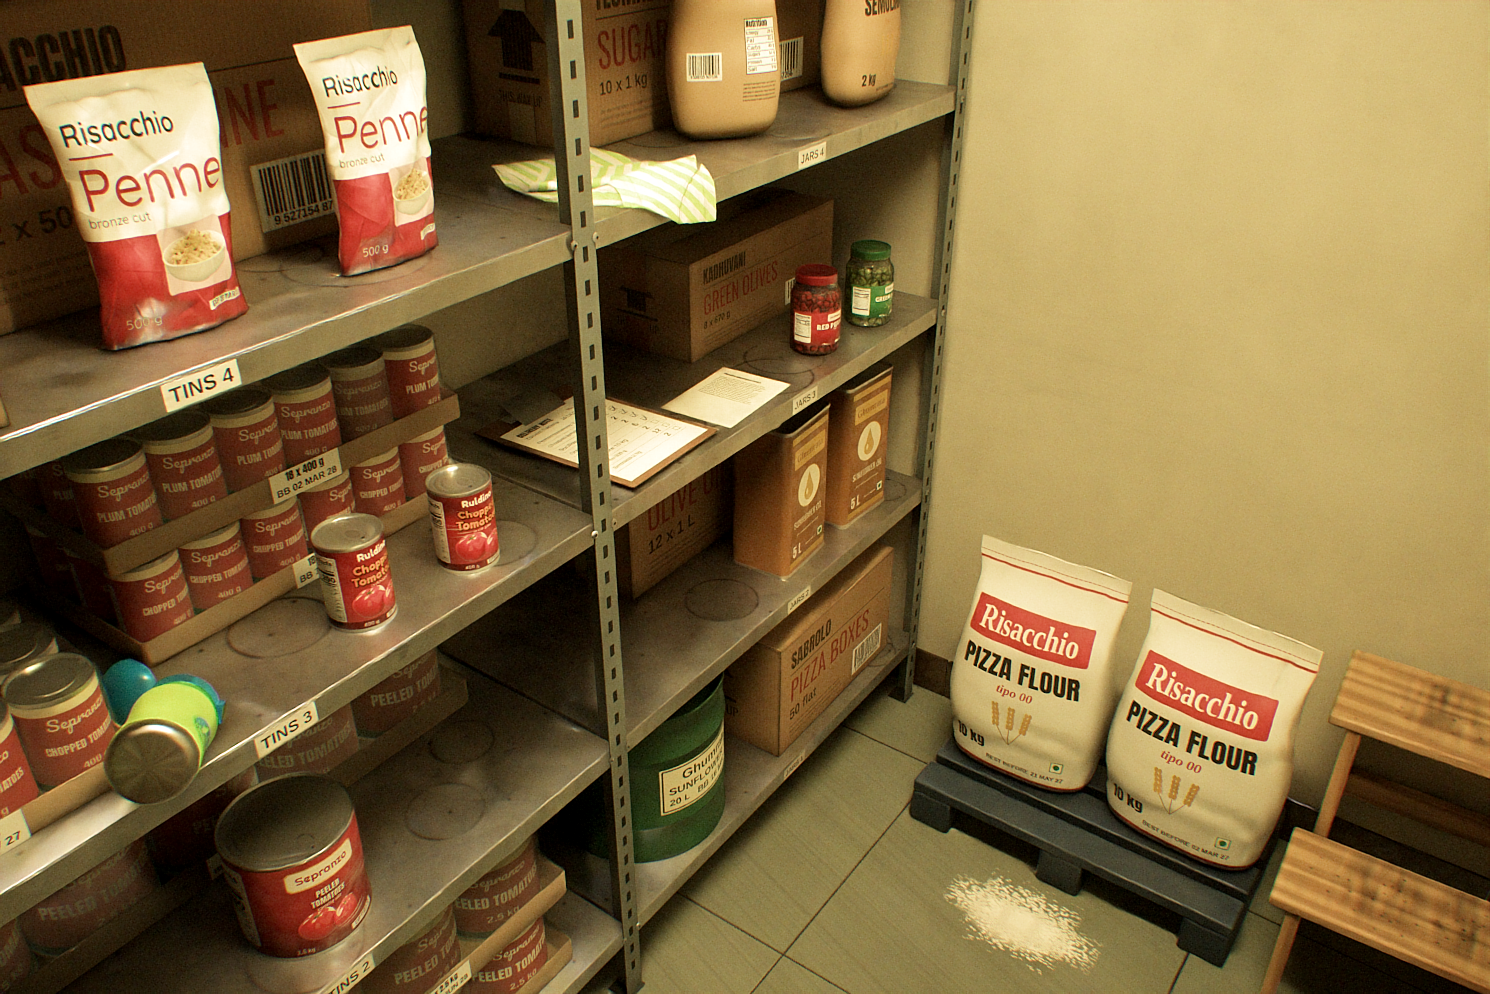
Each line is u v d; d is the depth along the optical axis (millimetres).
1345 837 2192
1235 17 1754
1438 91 1643
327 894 1368
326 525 1304
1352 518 1952
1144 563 2213
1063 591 2102
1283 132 1779
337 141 1130
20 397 949
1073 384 2150
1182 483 2103
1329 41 1696
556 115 1289
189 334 1058
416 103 1189
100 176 959
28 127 1025
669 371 1920
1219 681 1952
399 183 1186
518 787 1637
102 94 962
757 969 2021
